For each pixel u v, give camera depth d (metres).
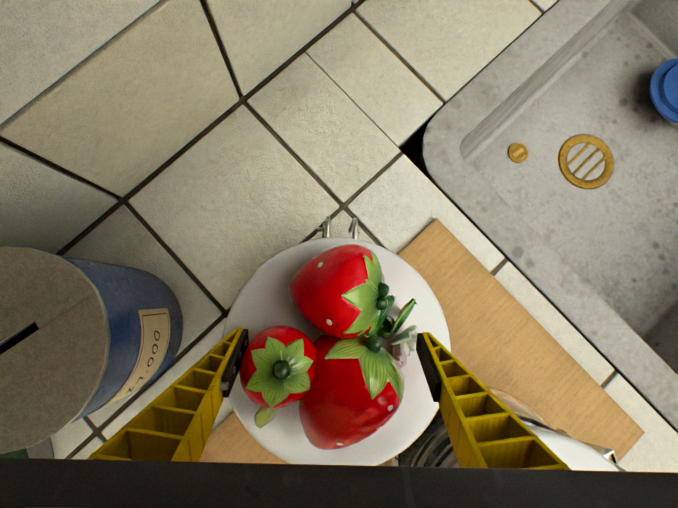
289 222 0.292
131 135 0.239
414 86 0.309
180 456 0.096
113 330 0.186
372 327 0.148
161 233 0.287
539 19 0.319
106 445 0.098
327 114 0.304
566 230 0.471
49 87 0.178
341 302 0.134
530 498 0.062
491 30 0.318
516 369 0.281
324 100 0.305
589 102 0.493
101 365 0.175
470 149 0.440
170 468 0.065
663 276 0.469
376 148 0.302
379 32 0.314
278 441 0.164
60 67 0.171
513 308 0.286
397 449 0.165
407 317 0.159
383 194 0.297
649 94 0.498
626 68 0.501
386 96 0.307
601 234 0.472
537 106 0.490
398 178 0.299
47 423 0.171
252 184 0.295
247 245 0.289
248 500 0.060
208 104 0.273
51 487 0.061
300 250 0.174
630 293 0.465
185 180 0.293
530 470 0.067
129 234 0.286
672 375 0.287
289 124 0.301
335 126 0.303
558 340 0.289
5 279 0.178
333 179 0.297
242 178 0.295
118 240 0.286
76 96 0.189
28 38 0.152
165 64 0.215
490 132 0.465
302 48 0.311
